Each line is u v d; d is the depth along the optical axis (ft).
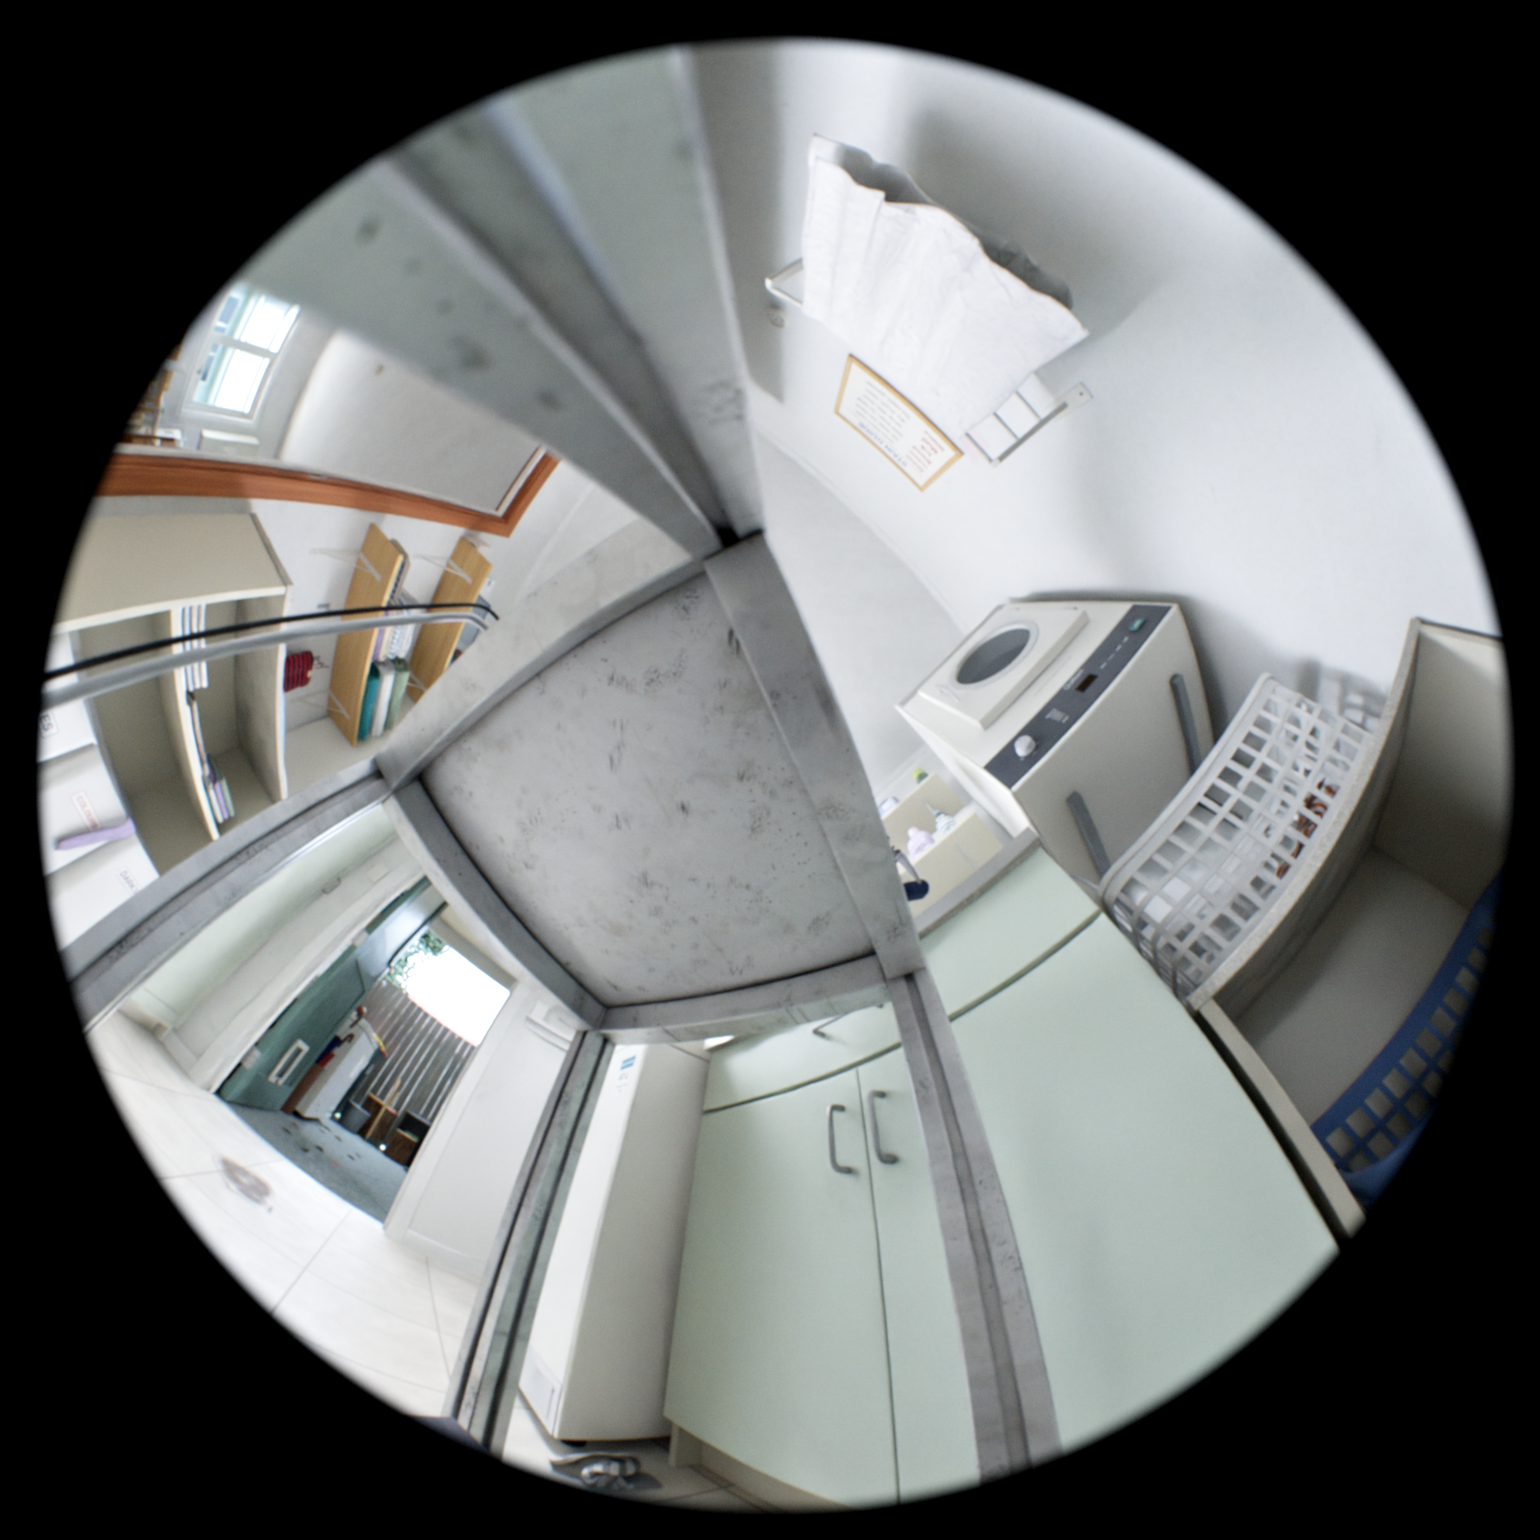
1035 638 2.507
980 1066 1.024
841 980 0.989
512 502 3.735
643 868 0.922
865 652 6.037
